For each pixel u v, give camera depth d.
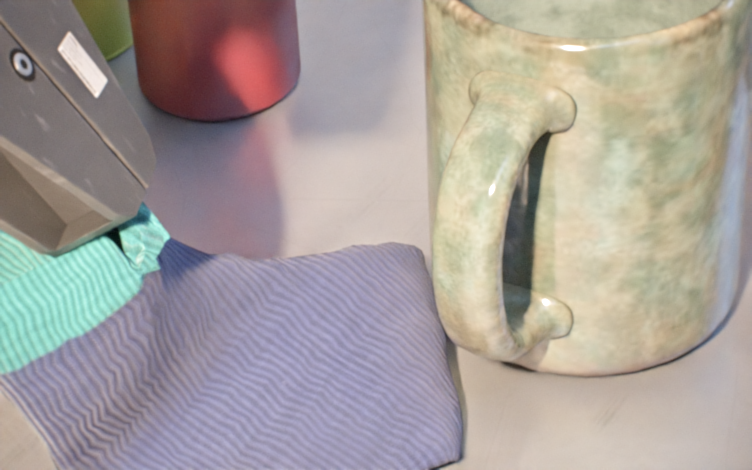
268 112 0.708
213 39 0.682
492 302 0.531
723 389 0.588
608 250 0.560
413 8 0.756
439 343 0.586
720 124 0.552
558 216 0.555
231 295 0.564
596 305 0.571
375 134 0.694
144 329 0.528
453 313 0.538
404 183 0.672
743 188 0.585
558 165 0.545
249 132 0.699
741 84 0.554
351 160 0.683
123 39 0.740
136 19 0.693
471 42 0.537
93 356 0.523
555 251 0.562
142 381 0.543
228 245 0.651
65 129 0.496
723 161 0.562
